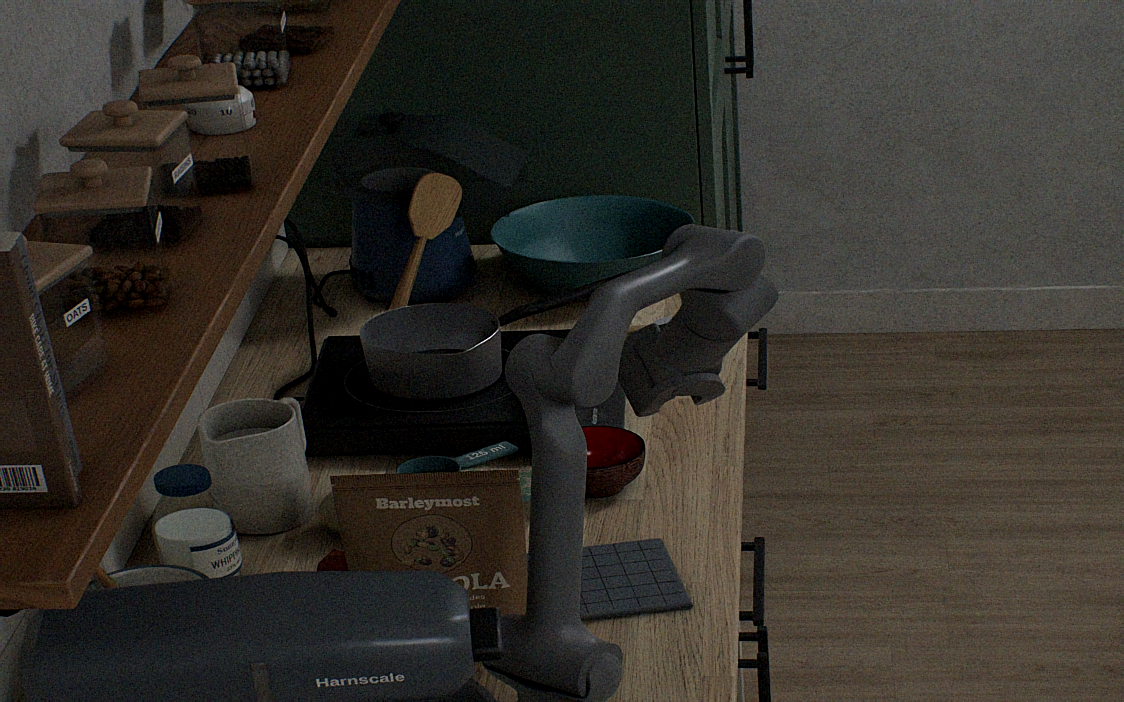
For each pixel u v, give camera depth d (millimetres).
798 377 4638
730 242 2091
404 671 1774
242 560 2500
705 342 2199
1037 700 3549
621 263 2997
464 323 2820
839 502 4152
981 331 4794
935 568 3923
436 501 2245
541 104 3179
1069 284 4730
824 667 3661
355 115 3209
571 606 2083
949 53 4451
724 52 3757
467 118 3199
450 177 2975
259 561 2496
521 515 2255
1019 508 4099
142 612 1804
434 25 3121
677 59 3125
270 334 3052
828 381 4614
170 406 1863
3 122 2196
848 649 3706
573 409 2028
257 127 2479
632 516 2542
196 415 2802
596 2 3085
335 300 3145
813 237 4707
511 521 2253
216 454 2473
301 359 2973
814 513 4120
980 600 3822
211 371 2877
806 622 3786
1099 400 4473
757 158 4611
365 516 2254
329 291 3176
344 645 1762
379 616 1783
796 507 4144
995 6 4389
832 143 4580
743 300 2145
